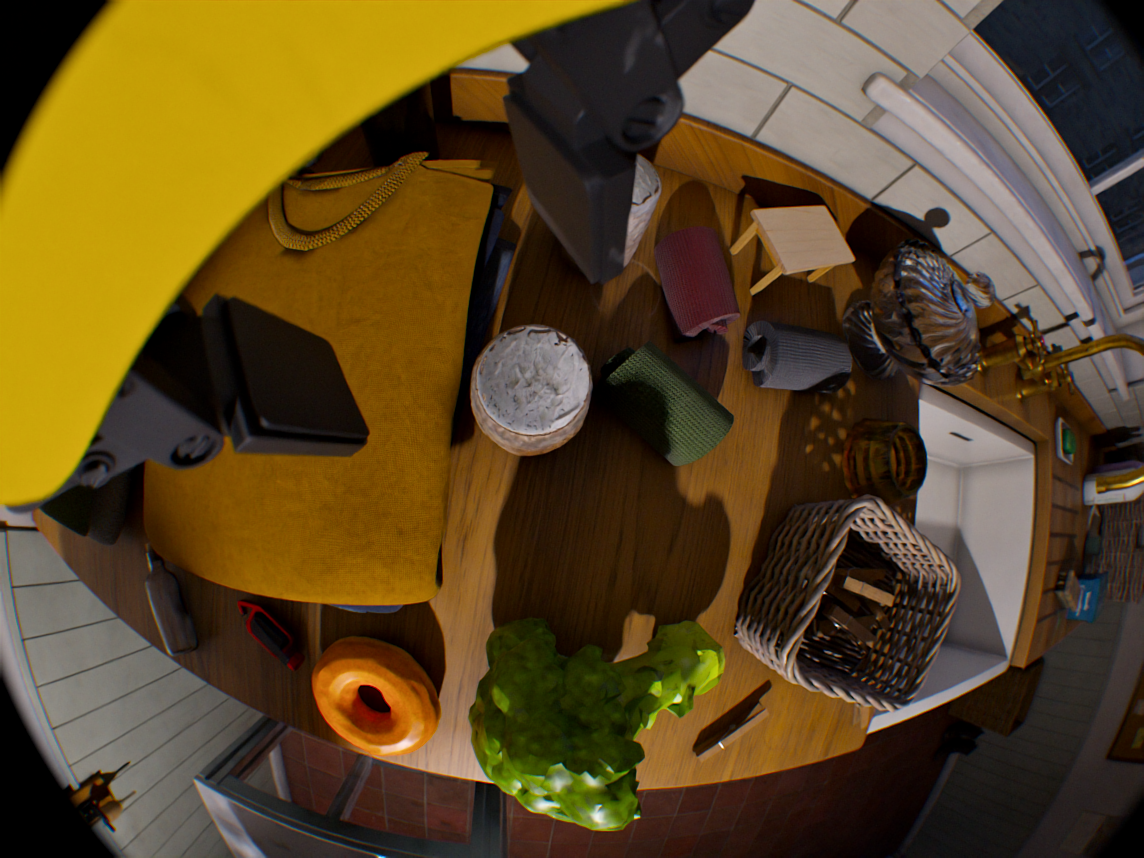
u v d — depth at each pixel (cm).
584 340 31.9
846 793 120.9
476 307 29.2
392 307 23.3
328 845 21.0
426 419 22.3
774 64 22.3
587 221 6.3
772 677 30.7
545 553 28.8
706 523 31.7
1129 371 36.1
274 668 22.0
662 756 27.6
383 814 84.6
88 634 18.9
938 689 41.2
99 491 15.5
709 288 30.5
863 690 25.1
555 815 16.2
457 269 24.4
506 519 28.6
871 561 34.1
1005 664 45.1
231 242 21.1
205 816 27.7
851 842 116.1
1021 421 47.6
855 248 41.0
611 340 32.4
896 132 25.0
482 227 25.5
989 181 22.2
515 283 31.5
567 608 28.4
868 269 41.2
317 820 24.1
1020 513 54.8
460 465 28.5
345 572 19.6
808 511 30.1
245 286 21.2
